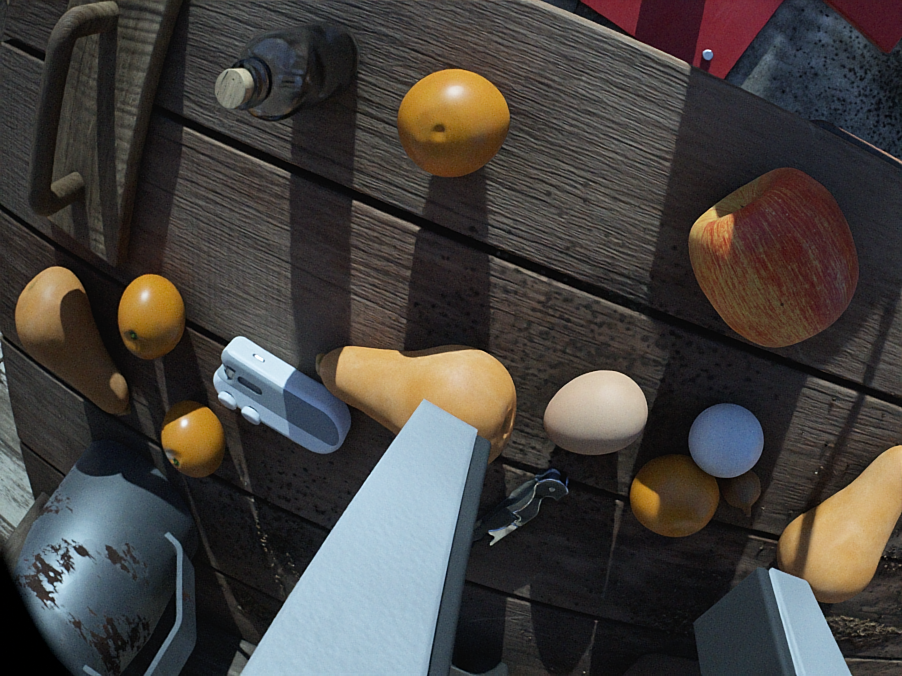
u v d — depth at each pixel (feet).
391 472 0.166
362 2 0.933
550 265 1.132
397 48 0.969
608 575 1.427
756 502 1.374
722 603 0.247
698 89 1.045
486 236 1.102
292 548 1.344
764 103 1.065
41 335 0.860
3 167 0.899
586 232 1.116
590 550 1.390
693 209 1.119
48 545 0.816
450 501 0.173
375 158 1.032
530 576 1.412
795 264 0.906
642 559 1.414
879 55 3.826
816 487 1.376
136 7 0.813
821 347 1.243
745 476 1.270
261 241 1.059
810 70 3.831
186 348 1.122
